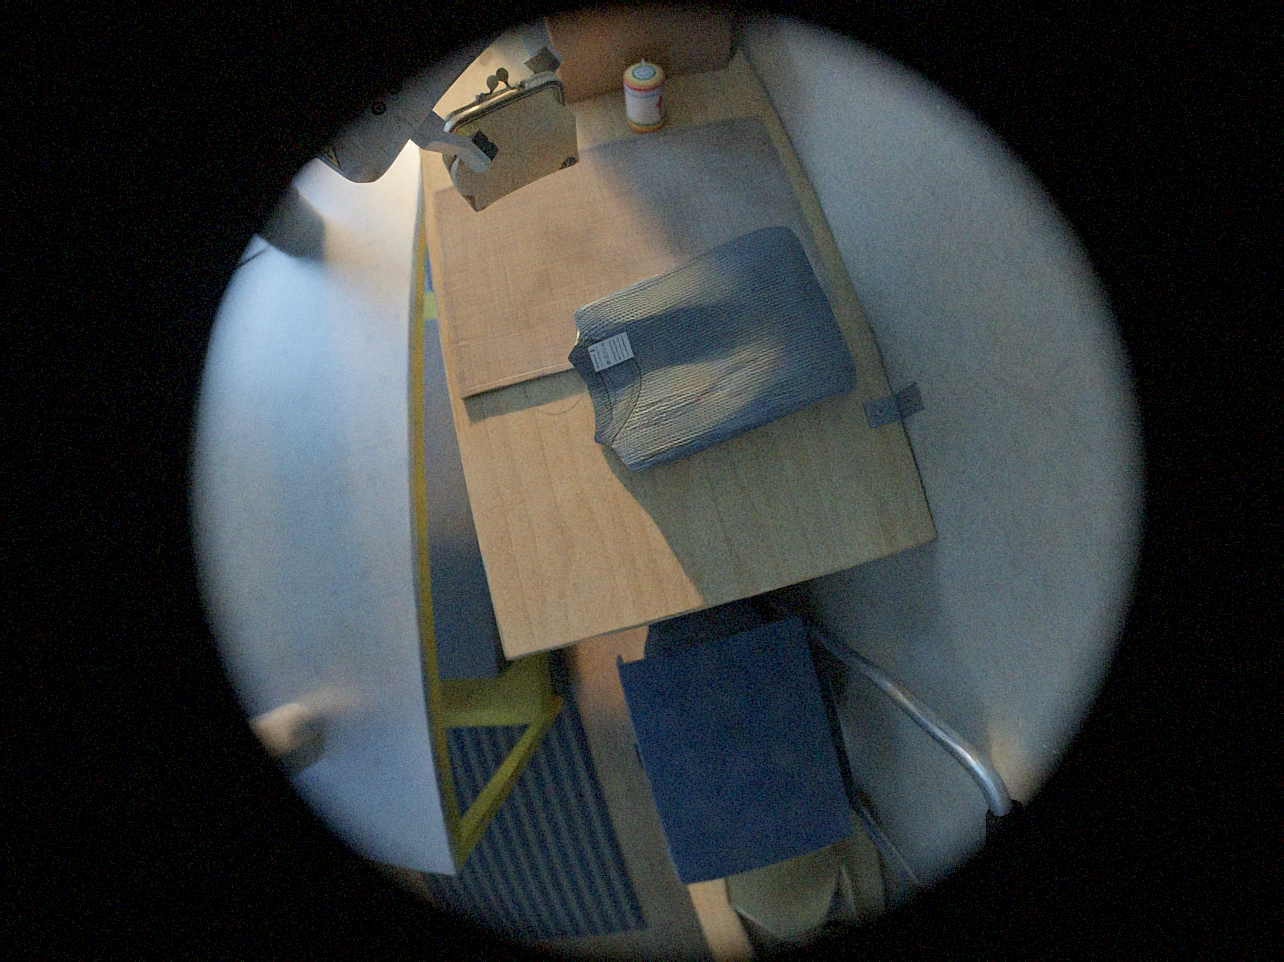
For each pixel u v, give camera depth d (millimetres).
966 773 376
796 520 359
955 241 250
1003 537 280
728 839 483
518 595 353
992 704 323
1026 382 229
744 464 364
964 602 341
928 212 264
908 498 360
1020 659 282
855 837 662
